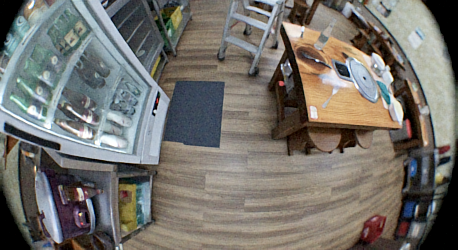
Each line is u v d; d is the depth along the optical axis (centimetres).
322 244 75.0
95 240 29.8
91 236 28.2
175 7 139.2
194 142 116.8
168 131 120.3
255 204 98.4
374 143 108.4
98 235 30.4
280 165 108.8
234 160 111.5
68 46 26.8
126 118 78.6
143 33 97.1
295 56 58.3
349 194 92.0
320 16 205.8
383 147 104.6
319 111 48.1
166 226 90.5
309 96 50.4
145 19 84.8
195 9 196.0
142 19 83.5
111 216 42.9
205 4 203.0
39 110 15.4
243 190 102.9
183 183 105.1
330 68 55.7
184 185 104.6
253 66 124.3
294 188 101.2
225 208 97.9
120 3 45.7
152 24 89.6
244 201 99.6
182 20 157.7
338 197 93.0
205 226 92.0
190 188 103.8
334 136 72.0
